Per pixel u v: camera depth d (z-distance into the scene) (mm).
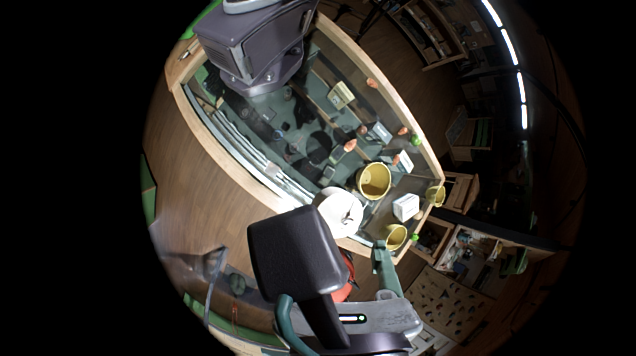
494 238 817
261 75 195
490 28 1011
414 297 2209
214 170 704
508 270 636
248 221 903
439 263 1051
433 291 2056
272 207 288
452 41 1293
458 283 1816
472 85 2653
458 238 1118
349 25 1160
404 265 2201
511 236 644
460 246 1423
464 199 1337
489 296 1078
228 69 118
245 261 845
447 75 2482
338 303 56
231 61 94
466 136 2421
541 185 1359
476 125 2463
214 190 707
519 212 1631
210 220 660
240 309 611
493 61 1740
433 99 2124
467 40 1210
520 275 799
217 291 479
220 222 730
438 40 1428
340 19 1079
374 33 1361
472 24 861
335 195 276
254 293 830
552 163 920
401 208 453
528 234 490
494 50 1406
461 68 2747
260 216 969
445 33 1240
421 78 1918
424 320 1567
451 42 1321
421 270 2697
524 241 493
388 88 438
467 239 1107
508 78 1759
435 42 1320
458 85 2867
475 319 838
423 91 1954
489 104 2663
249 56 109
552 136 766
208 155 656
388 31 1480
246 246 873
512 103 2179
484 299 1088
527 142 2148
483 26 741
